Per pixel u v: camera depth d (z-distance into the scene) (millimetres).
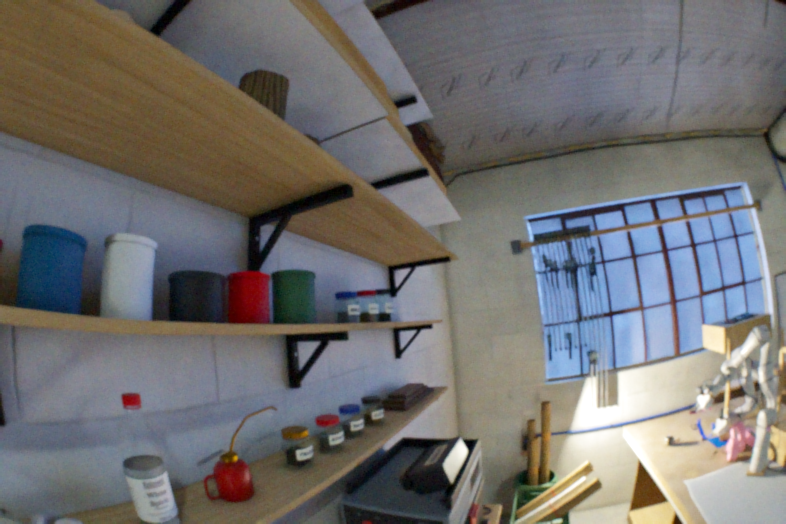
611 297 2114
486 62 1767
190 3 392
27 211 250
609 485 1702
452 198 2764
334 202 676
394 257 1381
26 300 181
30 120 201
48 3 78
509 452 2179
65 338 303
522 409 2212
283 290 673
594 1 1136
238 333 442
